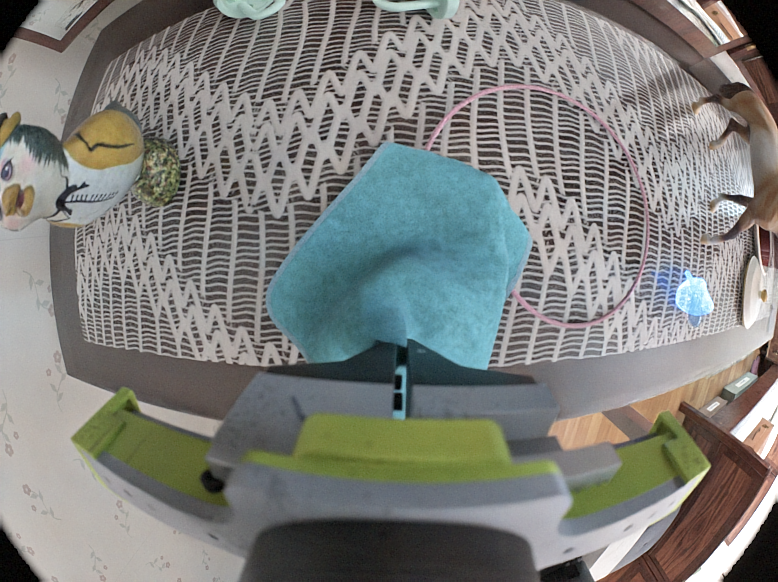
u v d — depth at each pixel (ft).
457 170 0.483
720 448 1.770
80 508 0.568
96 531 0.588
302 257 0.565
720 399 2.962
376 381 0.272
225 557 1.682
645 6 0.356
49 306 0.719
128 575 0.598
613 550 0.792
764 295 0.407
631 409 1.271
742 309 0.518
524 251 0.539
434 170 0.491
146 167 0.466
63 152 0.202
